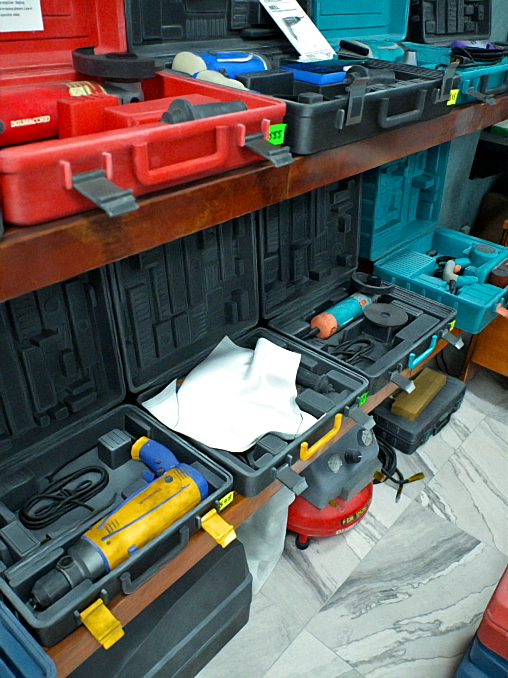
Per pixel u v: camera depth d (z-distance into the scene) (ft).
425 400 7.115
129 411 3.866
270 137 2.416
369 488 5.790
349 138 2.765
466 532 6.109
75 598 2.717
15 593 2.782
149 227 2.076
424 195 6.435
